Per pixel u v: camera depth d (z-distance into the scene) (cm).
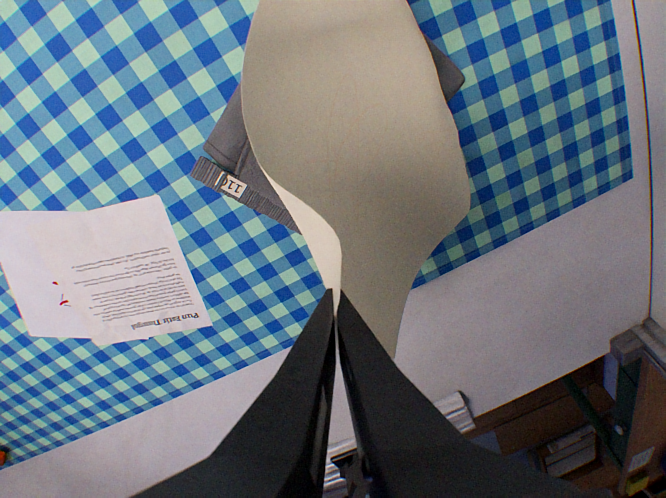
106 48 22.4
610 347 44.2
